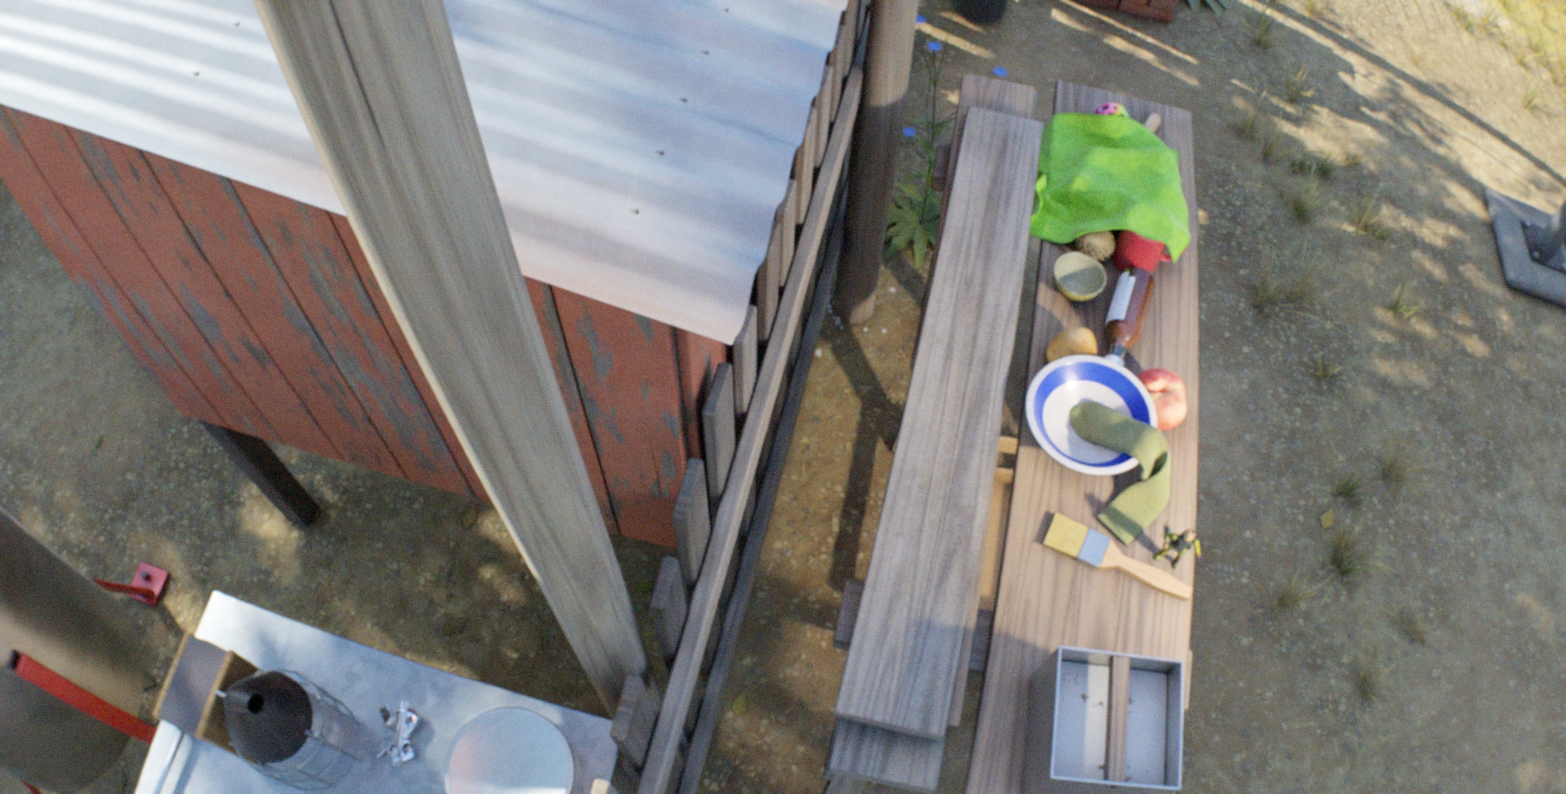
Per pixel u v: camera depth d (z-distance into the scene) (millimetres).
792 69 1045
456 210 490
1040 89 2947
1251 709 1962
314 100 411
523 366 625
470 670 1965
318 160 848
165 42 866
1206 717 1954
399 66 404
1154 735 1126
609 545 954
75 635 1318
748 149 961
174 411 2252
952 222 1601
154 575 2010
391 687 1164
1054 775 1101
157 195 1049
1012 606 1311
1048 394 1433
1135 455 1350
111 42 860
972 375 1446
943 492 1345
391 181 453
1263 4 3295
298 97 417
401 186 457
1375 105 3038
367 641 1983
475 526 2136
